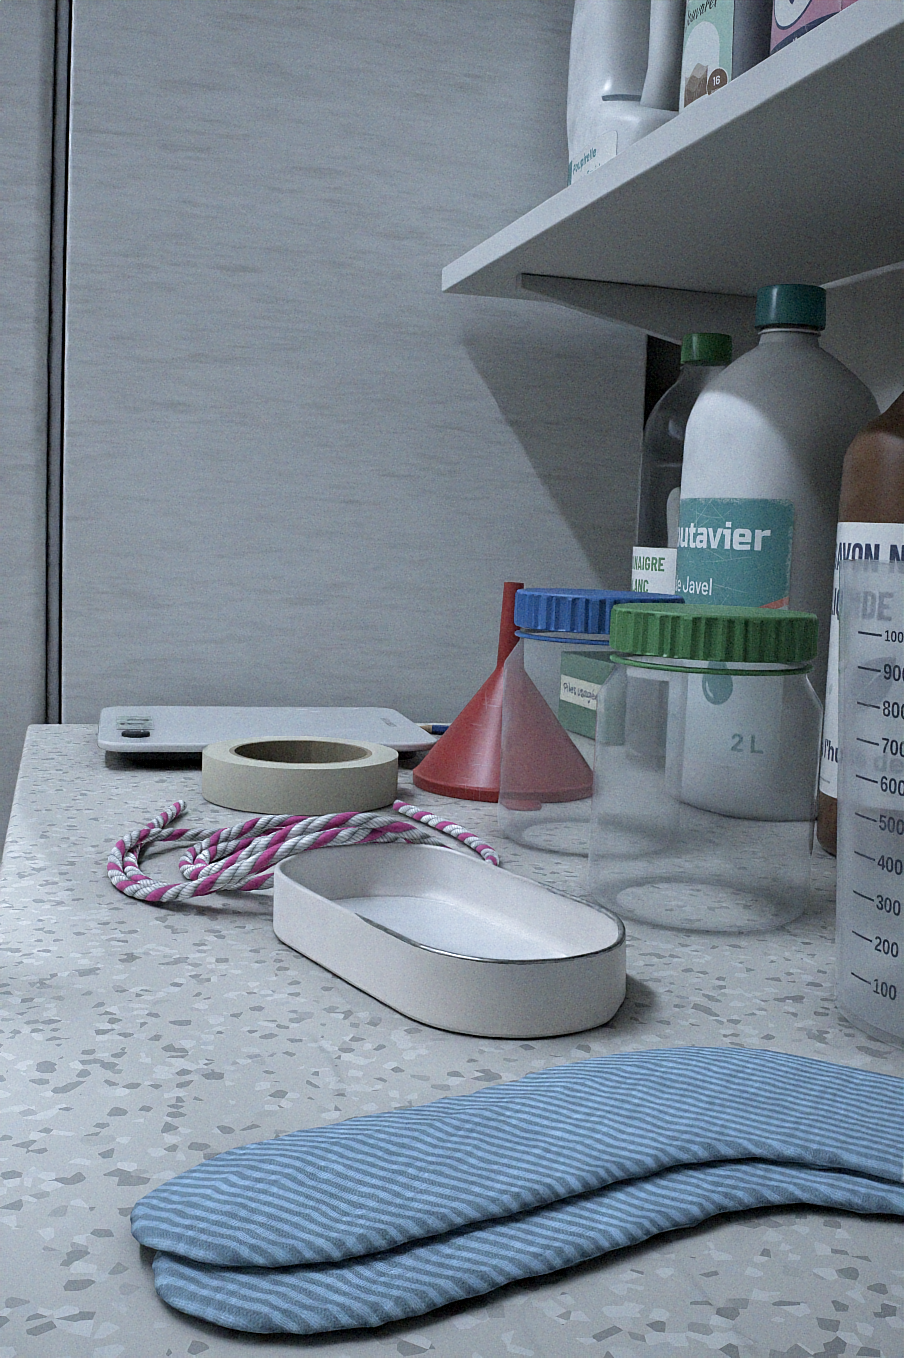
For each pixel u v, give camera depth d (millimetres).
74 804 715
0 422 978
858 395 728
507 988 403
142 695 1031
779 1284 274
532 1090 348
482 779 769
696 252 849
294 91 1006
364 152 1027
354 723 929
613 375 1106
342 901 533
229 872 517
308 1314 249
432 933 495
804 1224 299
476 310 1067
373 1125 325
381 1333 253
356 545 1063
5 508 986
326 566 1059
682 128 624
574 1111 334
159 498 1017
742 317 992
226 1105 352
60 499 1060
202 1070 374
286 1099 357
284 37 999
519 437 1090
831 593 726
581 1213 291
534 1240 279
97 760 848
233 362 1019
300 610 1057
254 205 1009
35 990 431
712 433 740
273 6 994
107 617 1017
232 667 1048
